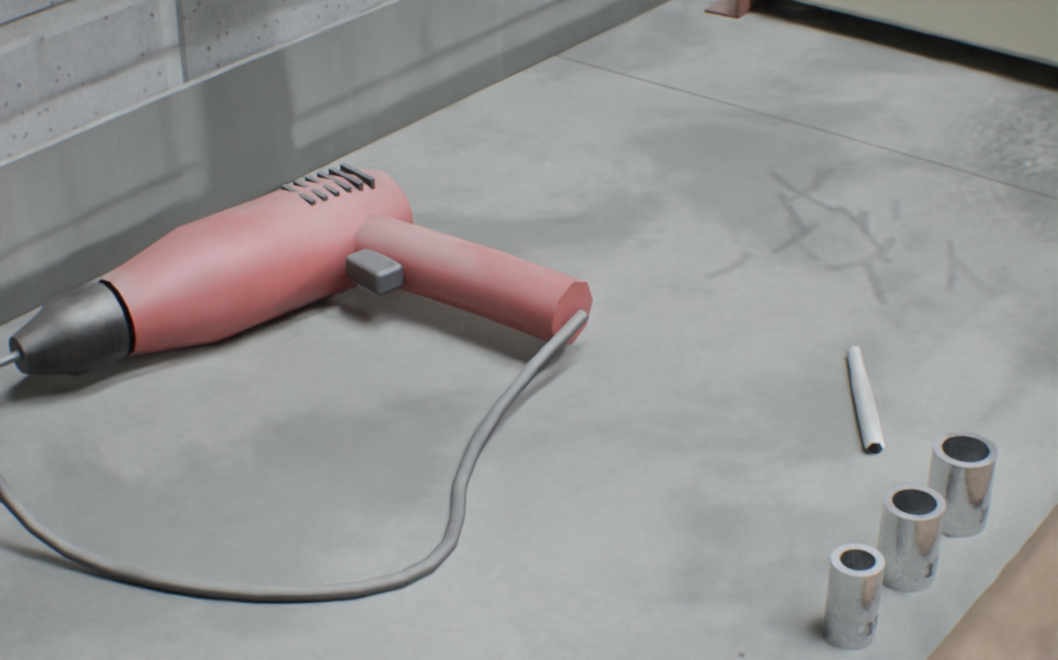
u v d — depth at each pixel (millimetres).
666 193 1078
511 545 770
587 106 1198
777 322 939
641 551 765
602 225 1040
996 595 732
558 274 892
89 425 855
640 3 1352
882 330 931
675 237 1026
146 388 885
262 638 716
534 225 1041
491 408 844
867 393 860
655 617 726
